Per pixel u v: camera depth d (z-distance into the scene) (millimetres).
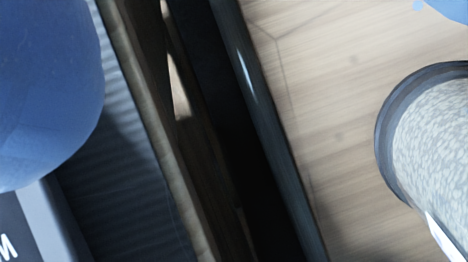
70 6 82
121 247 372
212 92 1327
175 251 376
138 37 405
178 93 682
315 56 412
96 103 83
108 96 361
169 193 372
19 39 76
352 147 422
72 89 80
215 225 704
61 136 81
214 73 1322
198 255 381
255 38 407
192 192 390
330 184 424
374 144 420
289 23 408
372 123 422
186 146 690
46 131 79
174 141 394
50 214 336
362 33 414
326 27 411
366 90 419
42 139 79
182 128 687
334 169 423
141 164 368
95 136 363
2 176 80
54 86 79
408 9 415
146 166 368
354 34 413
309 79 414
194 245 380
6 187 82
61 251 336
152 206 372
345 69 416
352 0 411
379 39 416
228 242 708
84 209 367
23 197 336
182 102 684
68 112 80
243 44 521
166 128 378
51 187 341
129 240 372
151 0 648
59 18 80
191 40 1309
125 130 365
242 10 404
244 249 711
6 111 75
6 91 75
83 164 364
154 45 497
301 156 419
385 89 420
